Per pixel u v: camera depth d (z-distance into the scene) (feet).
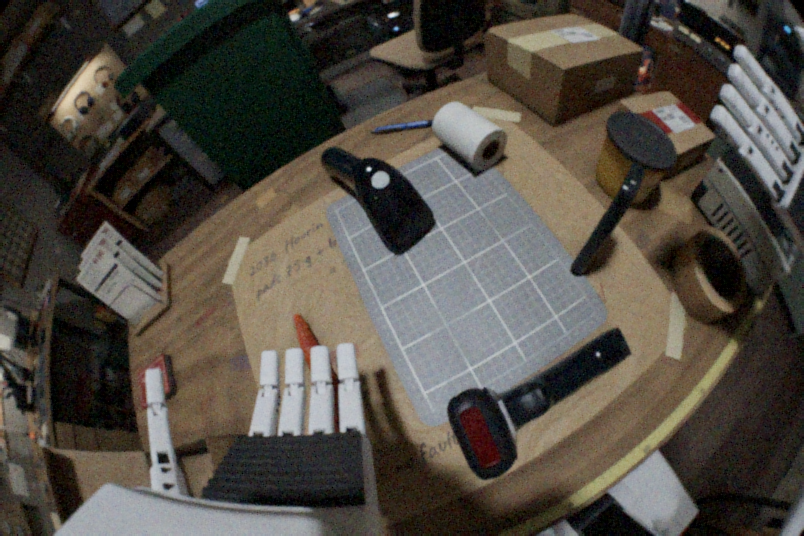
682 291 0.747
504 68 1.203
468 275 1.005
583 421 0.740
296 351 0.689
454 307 0.974
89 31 2.065
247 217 1.392
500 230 1.041
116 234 1.085
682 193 0.911
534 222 1.022
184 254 1.433
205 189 6.340
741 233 0.629
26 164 2.833
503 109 1.297
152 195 6.062
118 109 4.248
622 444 0.669
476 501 0.724
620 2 2.857
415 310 1.001
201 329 1.199
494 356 0.884
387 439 0.863
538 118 1.230
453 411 0.563
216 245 1.378
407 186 0.959
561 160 1.111
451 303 0.982
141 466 0.721
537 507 0.666
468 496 0.736
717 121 0.289
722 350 0.641
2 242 1.992
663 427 0.637
